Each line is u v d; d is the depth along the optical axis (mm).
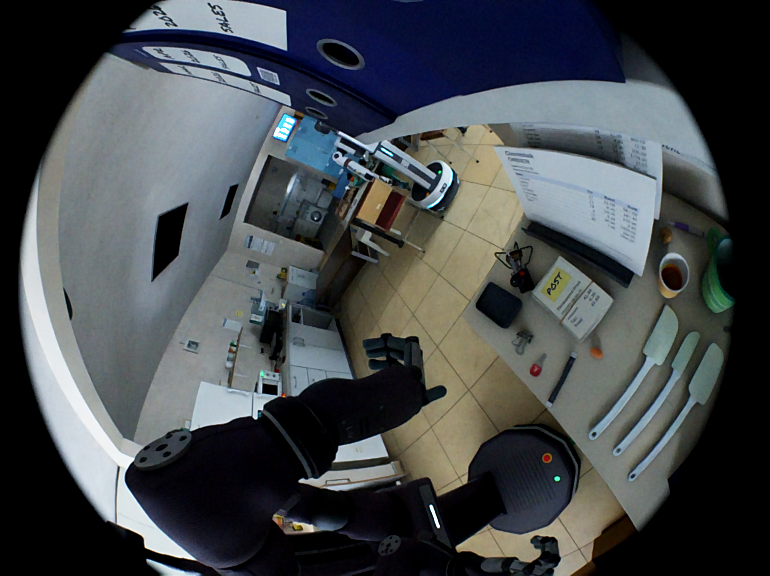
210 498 59
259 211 6619
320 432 124
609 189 190
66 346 262
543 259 417
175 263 1832
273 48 85
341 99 138
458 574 136
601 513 340
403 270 2512
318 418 131
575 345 314
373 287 2987
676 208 148
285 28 61
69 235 319
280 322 2994
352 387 156
